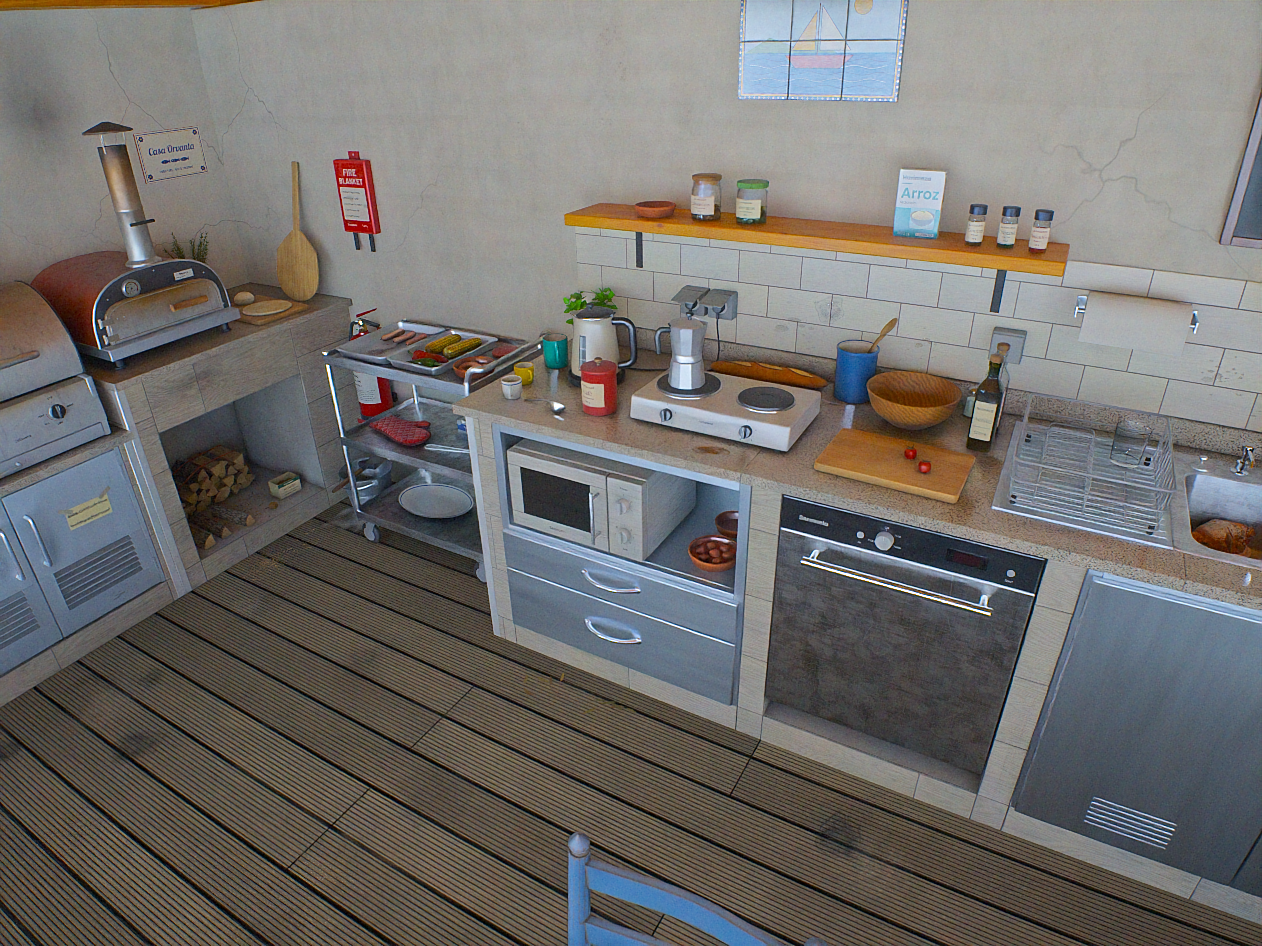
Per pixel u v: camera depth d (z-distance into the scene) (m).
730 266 2.435
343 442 3.071
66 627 2.634
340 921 1.849
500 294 2.962
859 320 2.300
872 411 2.216
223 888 1.924
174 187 3.291
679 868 1.960
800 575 1.985
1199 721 1.597
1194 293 1.840
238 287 3.635
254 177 3.388
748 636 2.173
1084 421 1.951
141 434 2.730
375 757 2.299
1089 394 2.061
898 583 1.794
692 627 2.236
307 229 3.354
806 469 1.927
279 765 2.276
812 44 2.044
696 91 2.264
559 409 2.251
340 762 2.284
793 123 2.165
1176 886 1.812
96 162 2.992
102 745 2.344
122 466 2.698
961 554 1.731
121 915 1.857
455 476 2.811
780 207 2.286
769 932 1.816
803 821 2.069
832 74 2.052
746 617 2.147
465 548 2.959
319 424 3.428
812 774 2.207
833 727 2.228
